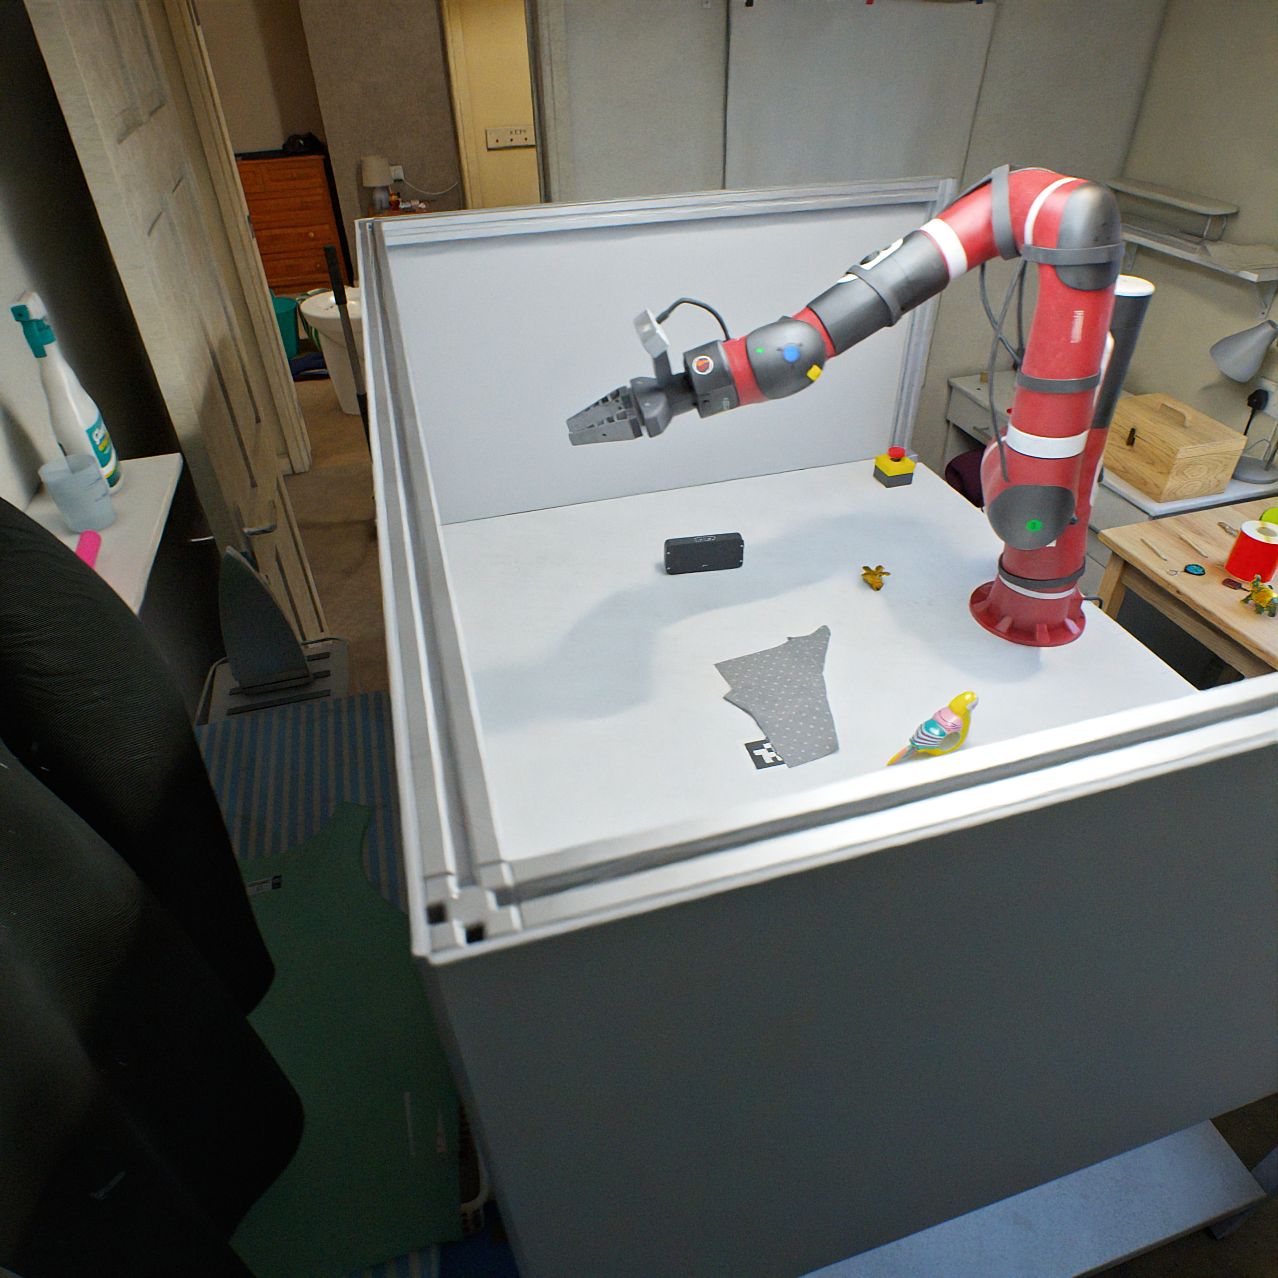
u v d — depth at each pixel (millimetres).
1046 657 1525
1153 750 453
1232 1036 747
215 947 755
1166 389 2683
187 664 1781
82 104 1162
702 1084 498
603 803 1273
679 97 2198
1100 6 2362
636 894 388
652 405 1086
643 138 2231
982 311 2826
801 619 1627
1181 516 2134
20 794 459
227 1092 682
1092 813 443
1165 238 2409
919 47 2235
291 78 6083
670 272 1749
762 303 1843
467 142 3485
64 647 559
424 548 629
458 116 3422
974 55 2299
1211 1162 1432
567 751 1360
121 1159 509
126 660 606
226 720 1410
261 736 1375
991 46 2343
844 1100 573
